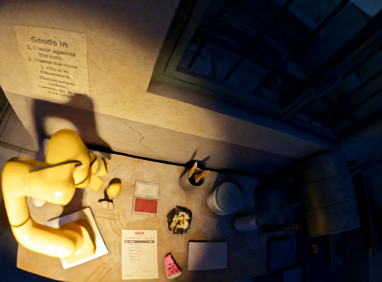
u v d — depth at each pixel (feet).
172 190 2.744
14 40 0.941
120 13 0.937
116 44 1.134
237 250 2.669
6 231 2.941
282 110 2.030
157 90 1.642
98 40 1.091
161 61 1.476
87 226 1.963
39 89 1.461
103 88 1.516
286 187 3.767
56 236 1.141
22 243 0.967
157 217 2.461
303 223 2.507
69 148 1.077
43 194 0.920
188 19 1.151
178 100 1.689
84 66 1.278
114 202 2.314
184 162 3.034
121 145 2.525
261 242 2.901
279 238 3.083
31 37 0.962
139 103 1.710
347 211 1.880
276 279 4.276
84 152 1.324
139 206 2.391
